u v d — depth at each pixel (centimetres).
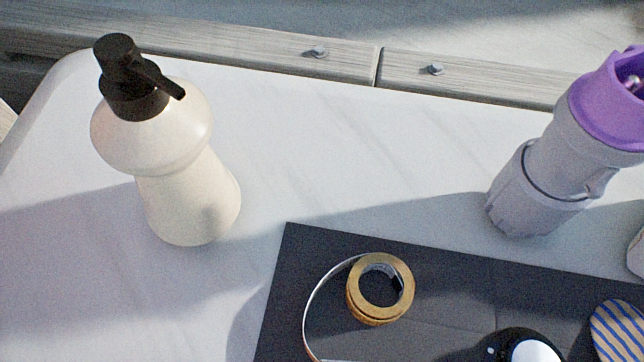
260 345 29.5
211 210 29.5
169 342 29.4
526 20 137.8
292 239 33.2
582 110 22.8
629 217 35.5
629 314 31.0
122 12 112.2
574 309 31.3
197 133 23.2
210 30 110.1
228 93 40.6
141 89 20.7
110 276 31.5
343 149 37.8
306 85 41.7
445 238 34.0
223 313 30.5
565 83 105.3
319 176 36.4
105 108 22.7
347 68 105.4
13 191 34.7
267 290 31.4
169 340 29.5
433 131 39.3
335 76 105.1
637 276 33.0
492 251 33.6
